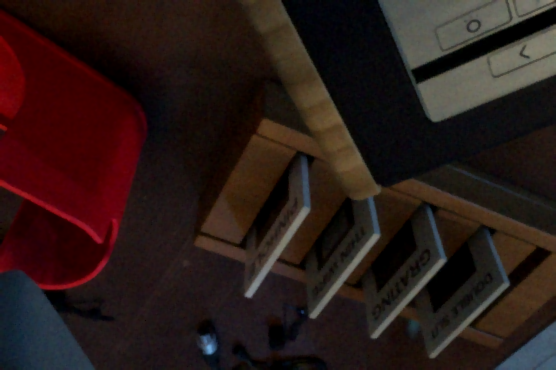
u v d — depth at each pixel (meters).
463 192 0.257
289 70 0.127
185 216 0.296
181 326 0.345
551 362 1.760
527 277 0.281
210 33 0.240
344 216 0.255
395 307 0.250
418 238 0.252
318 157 0.239
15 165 0.191
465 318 0.255
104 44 0.243
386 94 0.131
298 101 0.132
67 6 0.234
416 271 0.245
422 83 0.129
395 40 0.123
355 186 0.145
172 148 0.272
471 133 0.137
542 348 1.724
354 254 0.234
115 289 0.326
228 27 0.239
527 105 0.133
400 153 0.140
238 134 0.257
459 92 0.130
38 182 0.193
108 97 0.244
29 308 0.066
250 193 0.251
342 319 0.342
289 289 0.328
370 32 0.123
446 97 0.131
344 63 0.127
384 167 0.143
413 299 0.297
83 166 0.210
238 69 0.249
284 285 0.326
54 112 0.218
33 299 0.068
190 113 0.262
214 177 0.273
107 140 0.227
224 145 0.272
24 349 0.059
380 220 0.260
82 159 0.212
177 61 0.247
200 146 0.272
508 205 0.267
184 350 0.357
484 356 0.362
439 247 0.238
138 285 0.325
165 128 0.266
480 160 0.278
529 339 0.353
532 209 0.275
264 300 0.333
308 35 0.123
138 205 0.292
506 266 0.277
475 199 0.257
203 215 0.266
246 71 0.250
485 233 0.262
